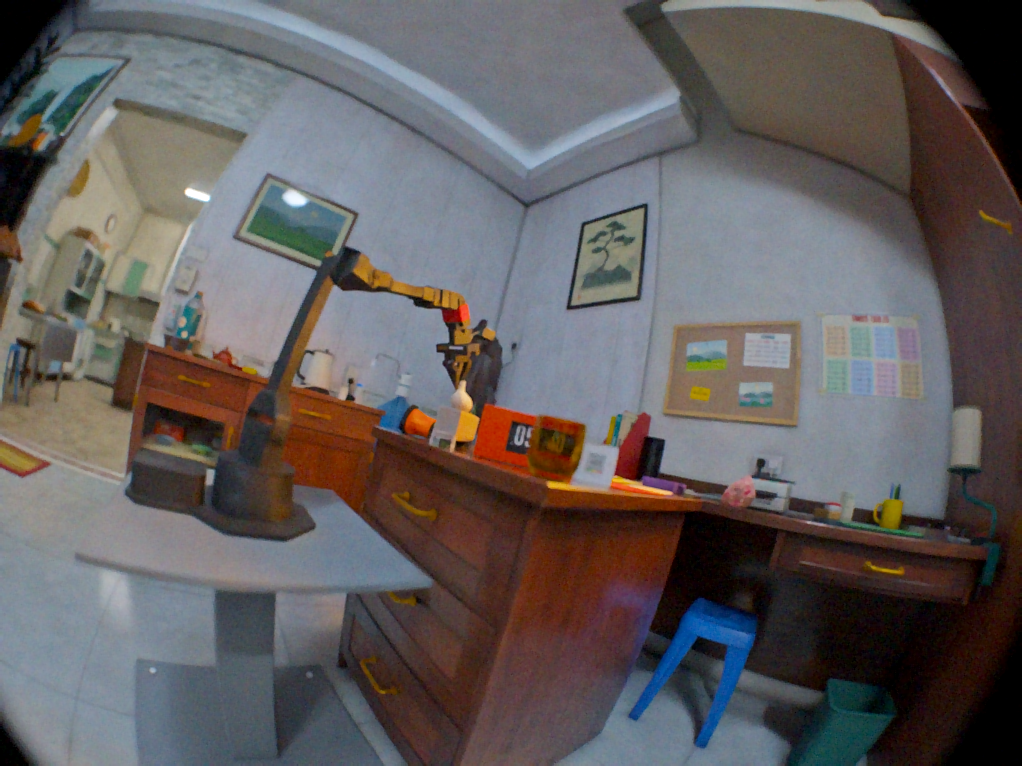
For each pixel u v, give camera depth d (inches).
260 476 16.13
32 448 31.40
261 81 53.48
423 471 25.97
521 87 69.62
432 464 25.22
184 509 13.39
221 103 49.00
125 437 73.82
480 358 93.12
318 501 24.80
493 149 89.64
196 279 56.16
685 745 23.81
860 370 33.45
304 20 45.92
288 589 11.90
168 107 39.99
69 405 68.08
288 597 42.31
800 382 41.66
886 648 18.05
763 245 49.16
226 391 49.94
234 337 63.30
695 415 54.90
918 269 24.03
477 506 20.29
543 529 16.98
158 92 36.15
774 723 23.54
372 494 32.40
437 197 90.90
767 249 48.47
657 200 69.77
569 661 20.30
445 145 88.78
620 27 43.71
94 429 64.45
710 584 44.60
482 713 15.57
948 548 9.44
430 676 19.36
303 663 29.77
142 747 7.80
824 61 17.39
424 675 19.84
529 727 18.65
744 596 39.68
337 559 16.02
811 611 30.59
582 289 83.00
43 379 68.41
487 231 102.72
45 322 49.45
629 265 73.15
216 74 44.84
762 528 41.05
